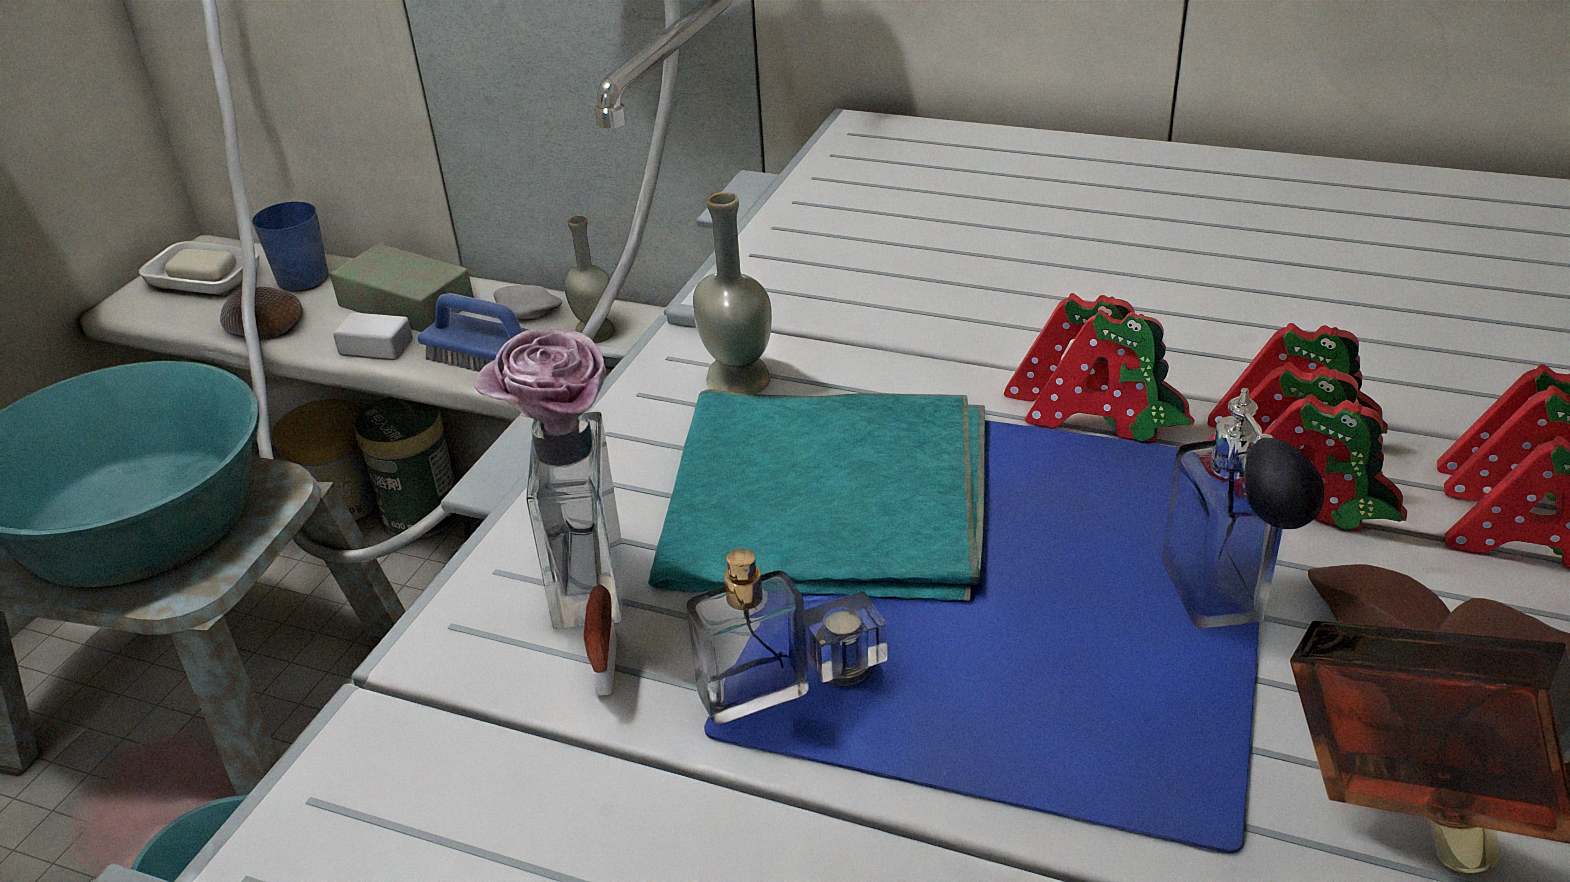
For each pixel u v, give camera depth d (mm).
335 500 1454
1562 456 730
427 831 666
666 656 751
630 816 666
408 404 1712
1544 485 745
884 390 946
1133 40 1221
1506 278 1019
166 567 1310
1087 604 762
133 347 1622
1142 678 716
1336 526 808
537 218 1579
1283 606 757
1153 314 1006
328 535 1475
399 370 1494
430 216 1636
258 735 1347
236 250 1691
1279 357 846
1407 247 1062
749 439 894
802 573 780
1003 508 833
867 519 818
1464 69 1139
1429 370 930
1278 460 646
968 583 770
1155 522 815
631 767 690
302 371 1534
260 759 1350
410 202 1635
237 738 1341
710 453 882
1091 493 840
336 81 1571
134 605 1288
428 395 1482
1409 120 1176
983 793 662
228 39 1594
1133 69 1235
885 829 660
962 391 940
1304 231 1092
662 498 863
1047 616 756
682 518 831
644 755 698
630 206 1521
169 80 1663
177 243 1706
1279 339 839
